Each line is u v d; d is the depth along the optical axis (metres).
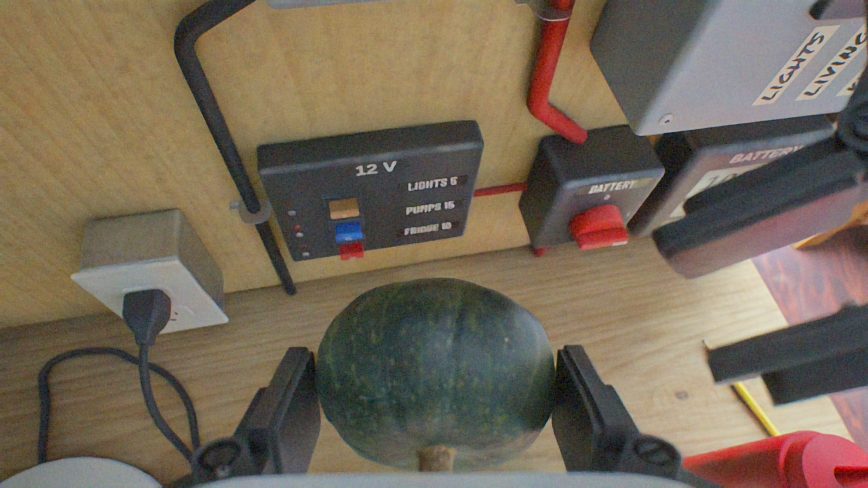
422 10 0.261
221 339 0.467
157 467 0.409
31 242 0.357
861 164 0.092
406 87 0.306
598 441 0.117
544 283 0.517
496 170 0.403
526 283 0.515
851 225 1.680
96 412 0.428
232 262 0.440
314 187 0.333
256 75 0.275
